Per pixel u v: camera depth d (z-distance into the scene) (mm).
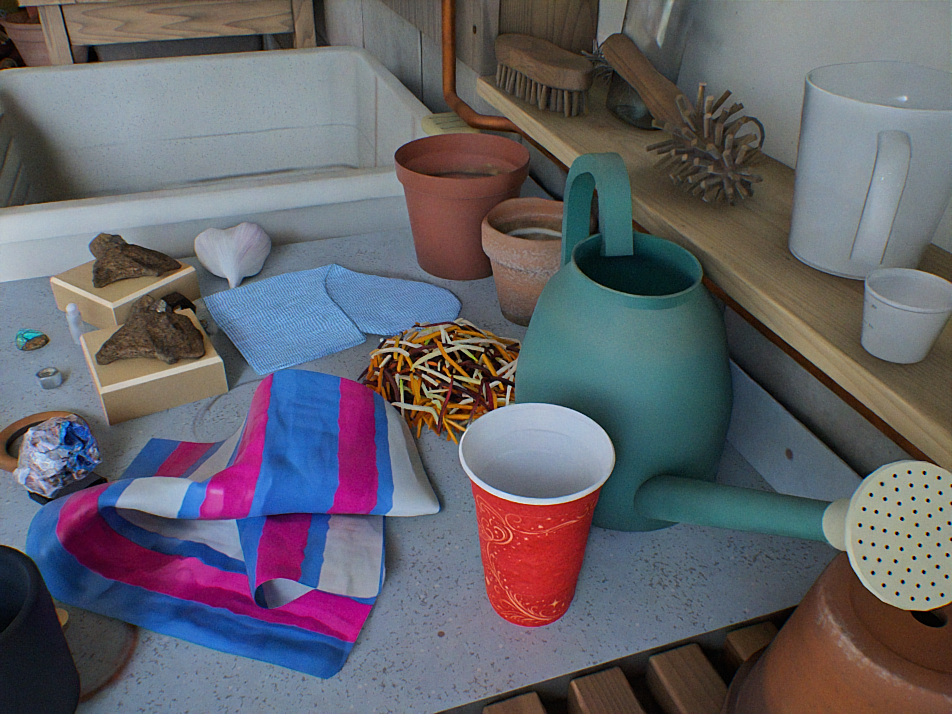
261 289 772
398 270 843
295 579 461
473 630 471
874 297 485
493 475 472
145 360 639
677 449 491
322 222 930
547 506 405
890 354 433
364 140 1389
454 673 447
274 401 544
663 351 475
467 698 434
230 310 750
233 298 761
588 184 611
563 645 462
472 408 613
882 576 264
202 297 794
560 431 466
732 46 715
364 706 430
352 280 809
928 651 318
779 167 665
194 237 891
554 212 765
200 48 1915
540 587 448
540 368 519
